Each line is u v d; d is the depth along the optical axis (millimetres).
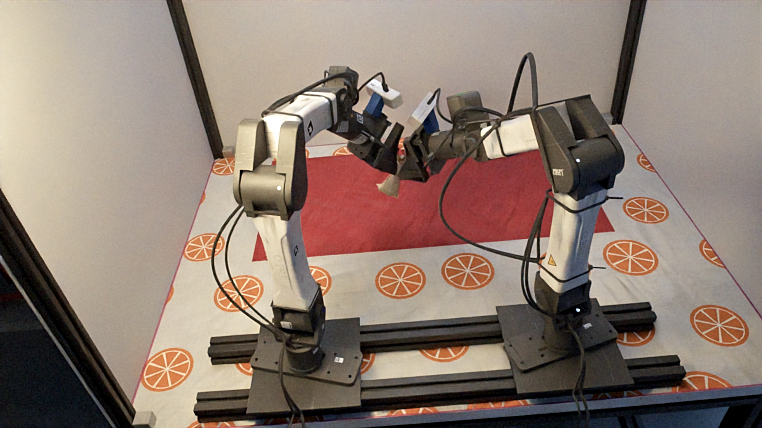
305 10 1461
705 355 1027
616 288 1173
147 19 1280
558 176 794
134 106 1177
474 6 1468
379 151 1125
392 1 1454
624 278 1192
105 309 990
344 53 1537
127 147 1130
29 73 826
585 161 768
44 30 872
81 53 979
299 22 1480
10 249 734
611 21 1501
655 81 1434
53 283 795
